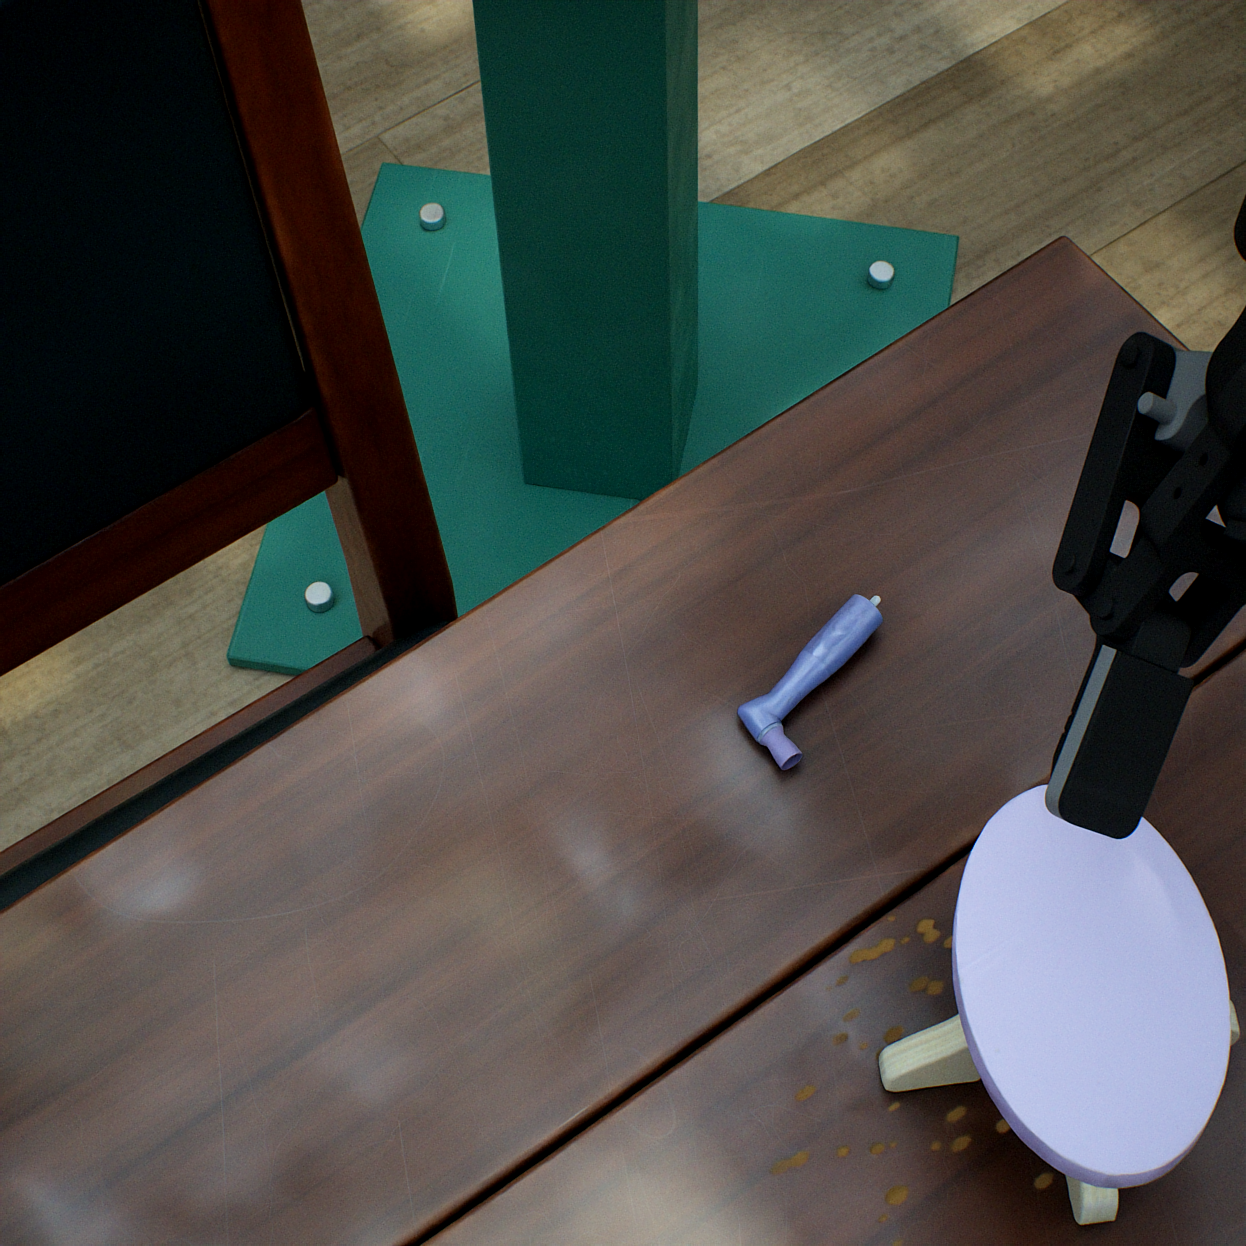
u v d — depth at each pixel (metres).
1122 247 1.684
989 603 0.660
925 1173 0.578
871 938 0.610
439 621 1.007
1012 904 0.553
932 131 1.743
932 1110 0.586
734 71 1.778
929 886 0.617
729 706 0.646
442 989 0.606
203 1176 0.582
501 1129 0.587
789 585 0.665
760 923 0.613
